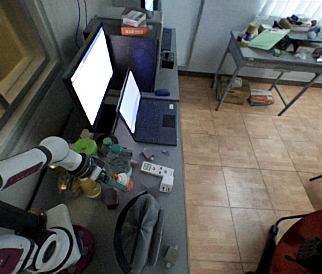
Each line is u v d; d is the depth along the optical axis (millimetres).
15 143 664
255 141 1990
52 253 432
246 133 2050
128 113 887
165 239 706
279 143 2000
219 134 2009
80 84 649
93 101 777
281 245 1286
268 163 1832
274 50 1656
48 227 539
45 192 775
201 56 2358
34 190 819
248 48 1703
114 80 1131
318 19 1901
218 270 1267
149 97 1189
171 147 966
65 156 424
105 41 874
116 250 550
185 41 2247
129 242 555
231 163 1797
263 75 2561
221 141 1953
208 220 1460
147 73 1079
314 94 2595
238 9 1905
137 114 1025
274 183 1704
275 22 1790
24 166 312
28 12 724
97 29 766
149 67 1044
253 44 1697
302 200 1625
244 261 1311
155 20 1044
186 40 2237
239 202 1569
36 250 385
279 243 1291
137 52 971
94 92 782
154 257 579
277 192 1652
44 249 399
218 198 1575
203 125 2070
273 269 1192
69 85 580
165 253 673
